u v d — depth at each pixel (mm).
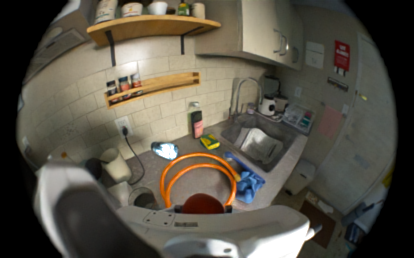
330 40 419
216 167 524
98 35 158
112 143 480
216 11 310
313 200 977
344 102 575
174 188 444
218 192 431
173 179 461
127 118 484
